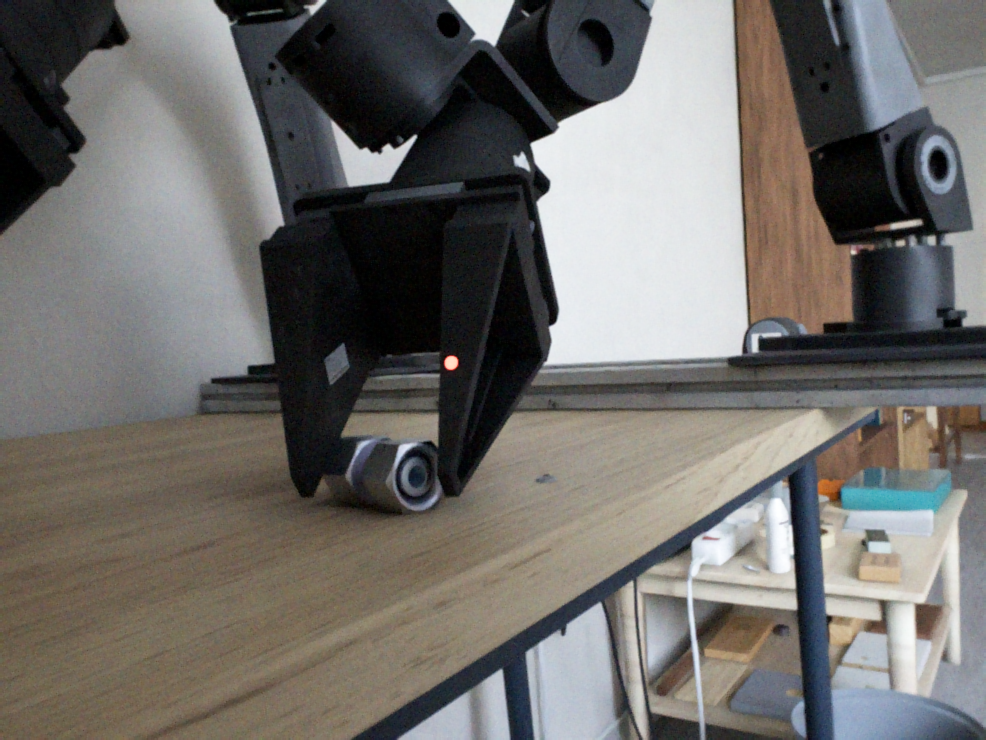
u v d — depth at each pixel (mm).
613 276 1770
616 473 349
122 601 208
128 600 208
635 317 1860
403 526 273
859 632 1897
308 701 168
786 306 2478
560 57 415
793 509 925
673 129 2085
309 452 311
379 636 186
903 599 1348
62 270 773
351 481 306
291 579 218
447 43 389
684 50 2164
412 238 337
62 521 320
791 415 523
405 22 373
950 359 510
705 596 1557
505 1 1436
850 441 2410
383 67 368
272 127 762
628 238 1840
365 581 212
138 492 378
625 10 435
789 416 518
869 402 536
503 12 1429
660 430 487
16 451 600
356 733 179
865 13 528
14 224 739
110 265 813
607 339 1737
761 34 2462
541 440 475
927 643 1811
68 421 774
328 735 172
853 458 2409
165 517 314
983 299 6317
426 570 218
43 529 306
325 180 787
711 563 1558
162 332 859
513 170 327
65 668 165
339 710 175
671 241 2054
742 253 2541
